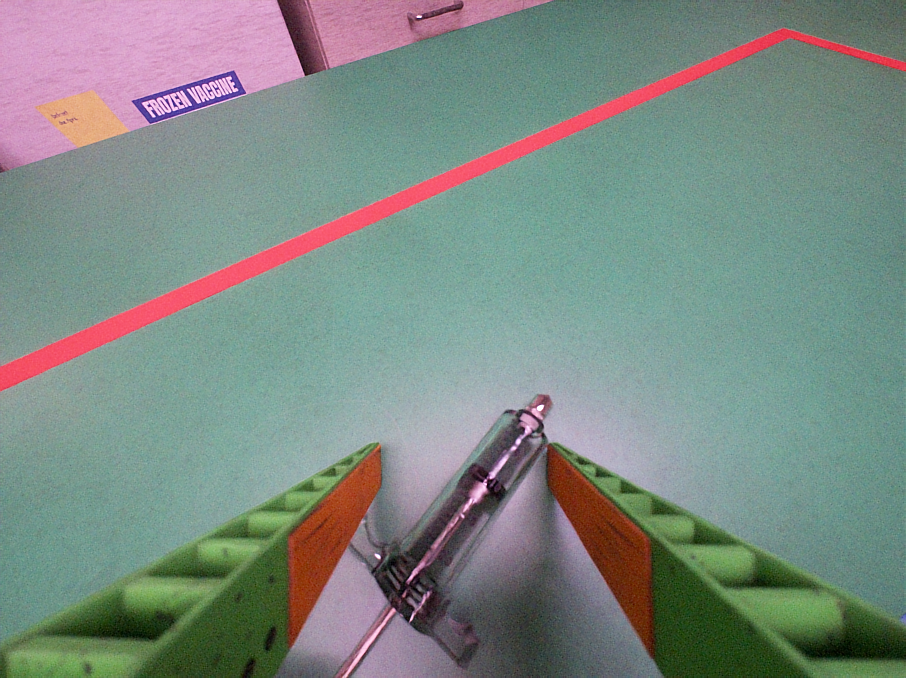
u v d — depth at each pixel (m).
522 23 0.441
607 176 0.258
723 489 0.141
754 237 0.216
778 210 0.228
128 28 0.418
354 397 0.173
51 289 0.227
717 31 0.393
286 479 0.153
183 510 0.149
